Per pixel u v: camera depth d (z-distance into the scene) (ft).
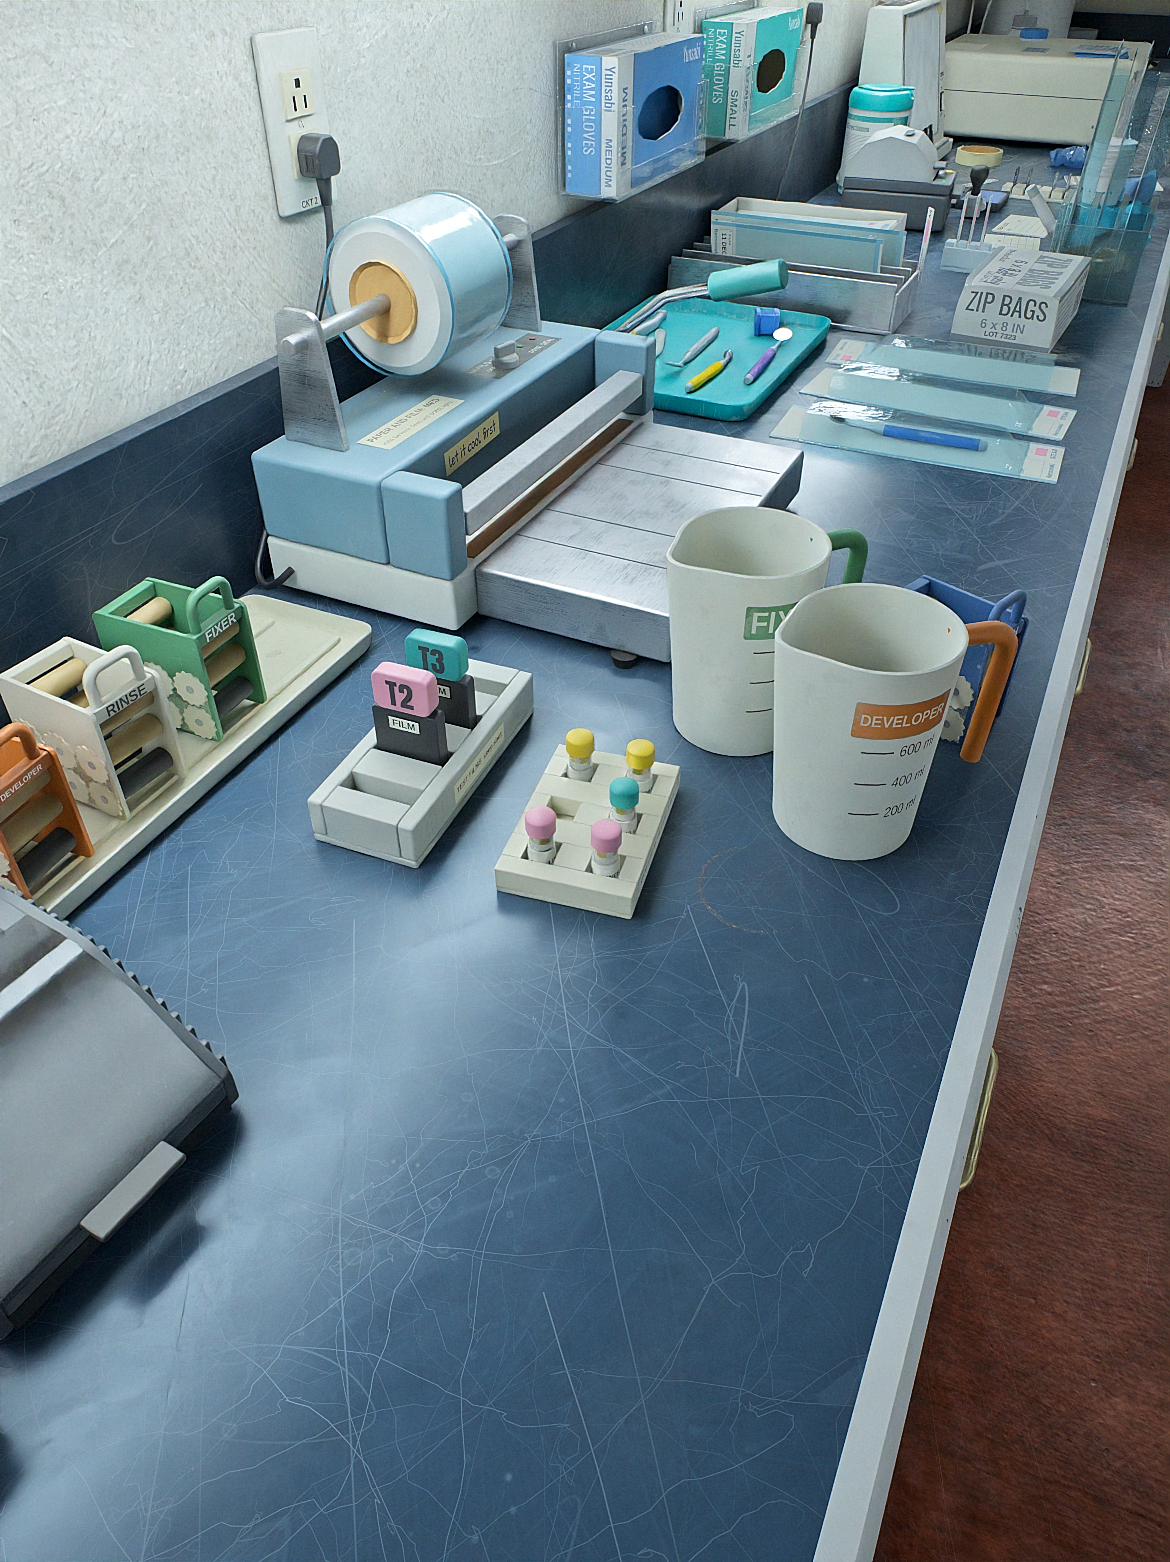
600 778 2.208
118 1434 1.327
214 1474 1.294
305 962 1.907
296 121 2.647
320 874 2.076
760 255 4.771
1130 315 4.785
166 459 2.512
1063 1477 3.800
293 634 2.711
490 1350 1.405
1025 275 4.464
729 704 2.268
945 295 5.006
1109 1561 3.610
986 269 4.508
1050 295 4.250
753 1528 1.254
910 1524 3.689
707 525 2.292
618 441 3.287
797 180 6.174
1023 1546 3.641
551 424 3.002
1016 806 2.237
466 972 1.891
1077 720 7.238
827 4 5.995
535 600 2.651
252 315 2.718
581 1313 1.441
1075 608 2.849
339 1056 1.755
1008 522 3.231
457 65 3.185
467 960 1.912
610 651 2.681
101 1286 1.467
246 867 2.090
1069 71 7.418
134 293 2.380
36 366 2.213
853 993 1.858
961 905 2.019
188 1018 1.812
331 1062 1.746
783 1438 1.327
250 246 2.649
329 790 2.104
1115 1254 4.418
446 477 2.792
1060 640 2.728
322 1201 1.562
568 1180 1.589
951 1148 1.632
